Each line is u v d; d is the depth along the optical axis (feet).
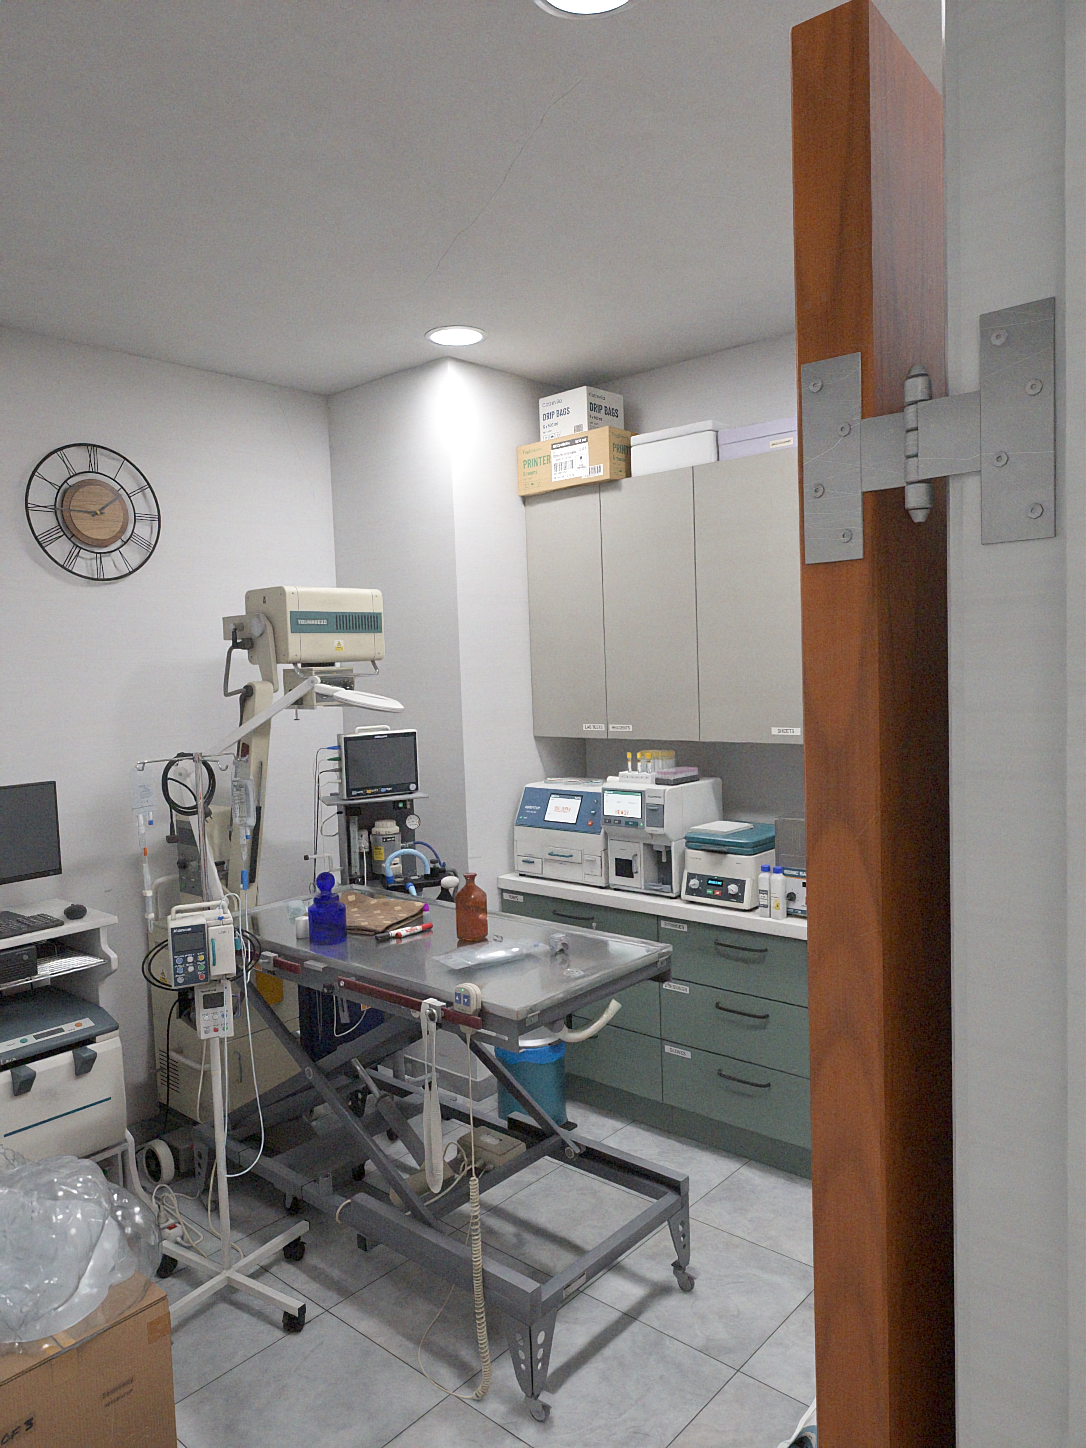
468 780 13.067
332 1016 13.460
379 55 6.410
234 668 13.302
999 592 1.449
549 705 13.745
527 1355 7.565
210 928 8.521
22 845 10.433
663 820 11.701
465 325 11.568
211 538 13.021
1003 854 1.472
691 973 11.575
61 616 11.608
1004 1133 1.500
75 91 6.683
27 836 10.469
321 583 14.325
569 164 7.906
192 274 9.809
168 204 8.333
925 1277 1.853
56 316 10.810
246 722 10.941
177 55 6.335
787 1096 10.856
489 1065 10.445
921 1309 1.836
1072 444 1.337
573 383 14.149
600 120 7.277
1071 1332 1.420
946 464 1.481
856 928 1.671
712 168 8.054
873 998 1.662
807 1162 10.974
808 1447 5.449
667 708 12.454
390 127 7.269
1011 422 1.418
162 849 12.583
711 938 11.358
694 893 11.549
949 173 1.469
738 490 11.579
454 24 6.127
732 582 11.718
